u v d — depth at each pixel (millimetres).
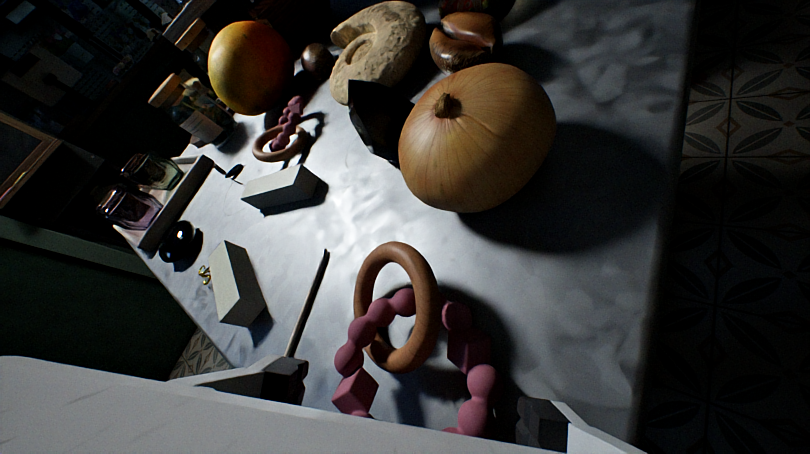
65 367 60
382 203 226
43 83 1844
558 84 189
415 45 271
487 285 152
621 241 129
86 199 1943
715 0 943
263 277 265
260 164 398
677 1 171
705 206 706
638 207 132
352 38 324
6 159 1083
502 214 166
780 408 515
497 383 118
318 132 348
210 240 367
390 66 270
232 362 232
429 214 195
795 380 521
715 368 577
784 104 718
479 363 128
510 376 127
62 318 1273
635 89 159
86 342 1341
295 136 380
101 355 1387
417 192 160
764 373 542
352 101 197
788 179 650
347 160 283
